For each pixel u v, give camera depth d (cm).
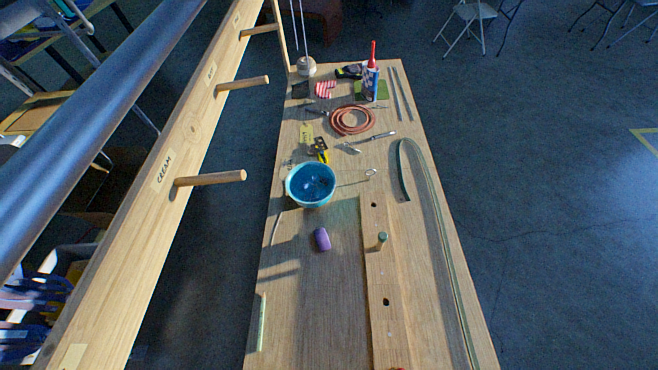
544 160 202.8
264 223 185.7
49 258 132.4
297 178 89.5
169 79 310.5
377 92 125.0
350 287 72.8
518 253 161.5
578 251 159.9
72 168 12.3
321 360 63.2
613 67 267.8
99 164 163.5
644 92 242.0
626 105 233.3
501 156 208.0
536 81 262.4
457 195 189.1
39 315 126.3
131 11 452.1
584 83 255.5
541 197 183.7
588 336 134.1
